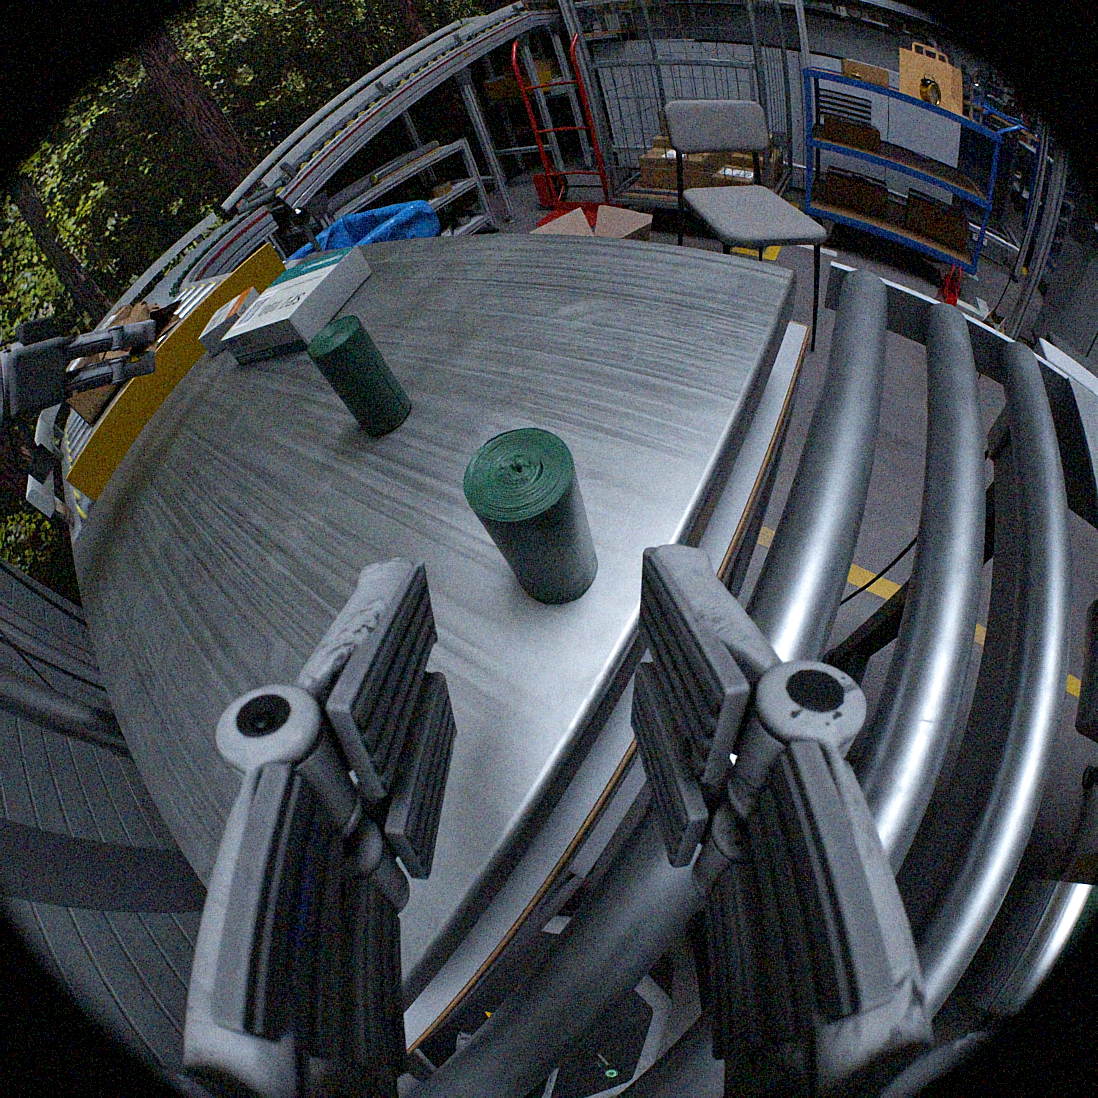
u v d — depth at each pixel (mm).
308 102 1272
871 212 1345
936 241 1205
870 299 221
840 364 205
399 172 1508
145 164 839
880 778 122
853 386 193
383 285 348
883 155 1030
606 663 161
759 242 922
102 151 602
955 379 181
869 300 220
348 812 56
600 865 801
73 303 916
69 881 353
